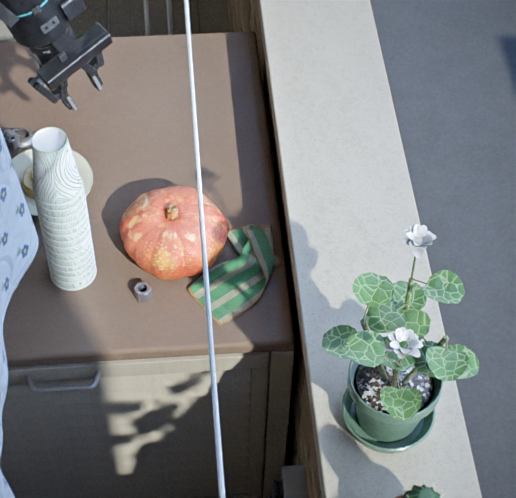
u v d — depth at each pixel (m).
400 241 1.860
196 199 1.938
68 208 1.769
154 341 1.871
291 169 1.954
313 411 1.664
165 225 1.900
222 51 2.314
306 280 1.807
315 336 1.740
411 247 1.853
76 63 1.726
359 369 1.586
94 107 2.206
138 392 1.978
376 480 1.591
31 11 1.687
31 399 1.966
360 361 1.423
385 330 1.467
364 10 2.219
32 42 1.738
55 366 1.884
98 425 2.064
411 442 1.619
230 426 2.089
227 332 1.885
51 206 1.760
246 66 2.287
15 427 2.029
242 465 2.216
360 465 1.605
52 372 1.892
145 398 1.985
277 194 2.262
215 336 1.880
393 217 1.892
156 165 2.115
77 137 2.156
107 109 2.204
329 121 2.028
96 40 1.730
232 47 2.322
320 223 1.880
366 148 1.989
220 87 2.248
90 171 2.076
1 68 2.269
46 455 2.125
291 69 2.110
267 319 1.903
